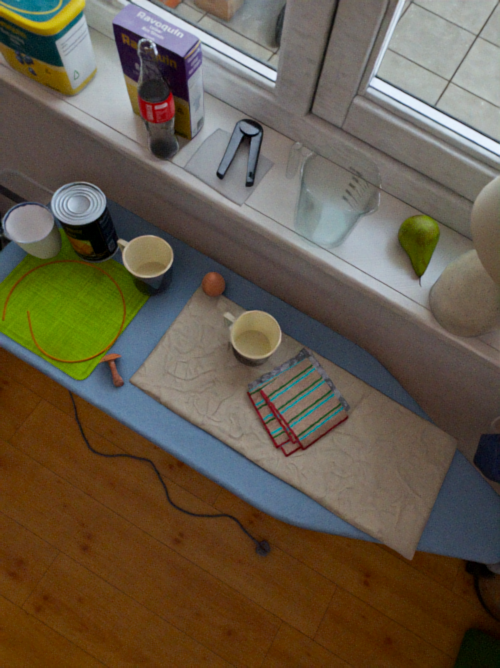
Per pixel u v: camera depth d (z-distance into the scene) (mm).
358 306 751
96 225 678
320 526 673
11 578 1351
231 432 699
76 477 1467
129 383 708
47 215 708
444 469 722
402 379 912
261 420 705
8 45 640
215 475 678
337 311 808
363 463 710
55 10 591
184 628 1364
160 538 1439
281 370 727
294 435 694
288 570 1455
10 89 703
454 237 693
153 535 1439
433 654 1427
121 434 1531
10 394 1528
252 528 1484
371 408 742
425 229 623
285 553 1471
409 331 730
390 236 678
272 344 733
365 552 1502
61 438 1502
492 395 764
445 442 738
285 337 765
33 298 732
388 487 702
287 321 777
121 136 678
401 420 741
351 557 1492
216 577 1421
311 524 672
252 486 680
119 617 1352
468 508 709
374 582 1475
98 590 1369
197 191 665
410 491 703
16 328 712
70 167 893
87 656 1311
